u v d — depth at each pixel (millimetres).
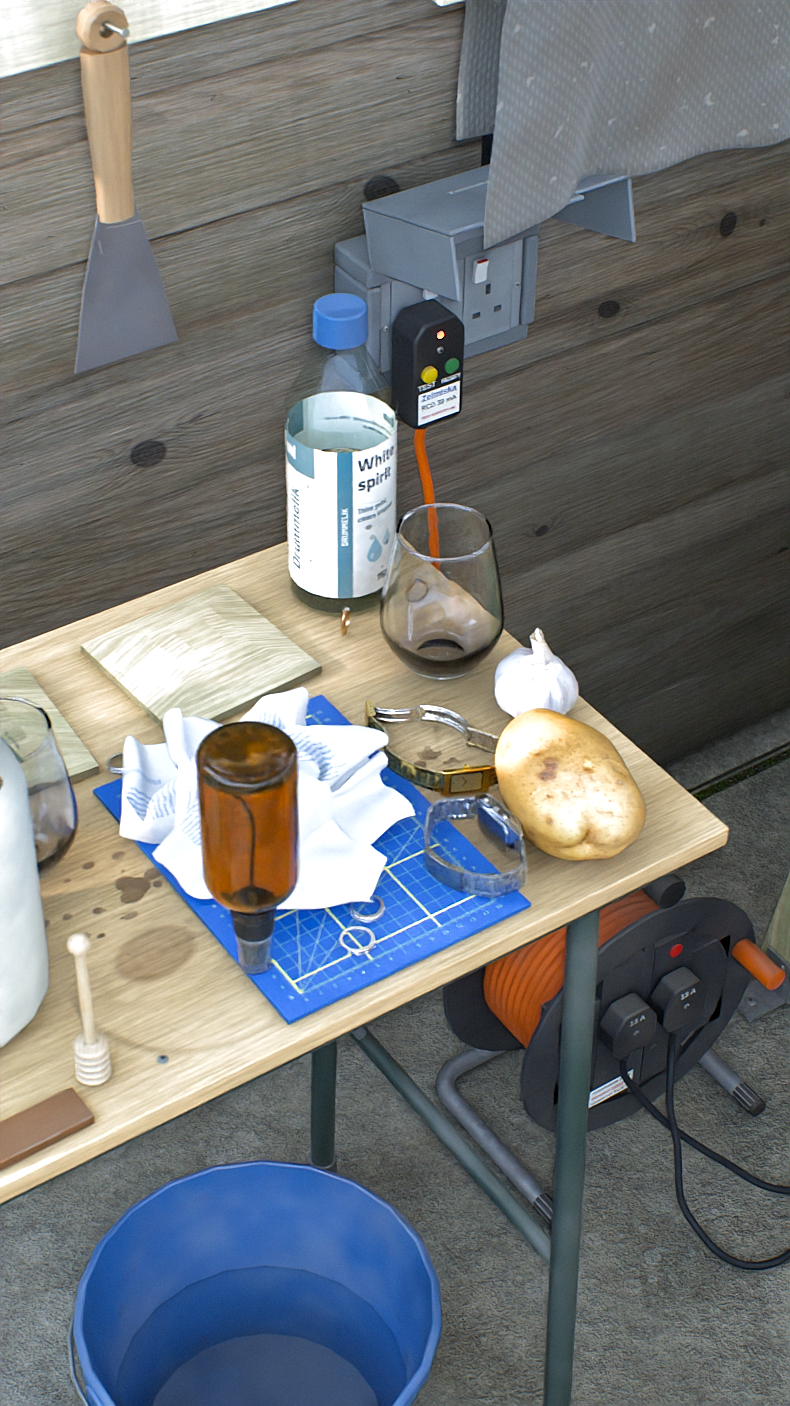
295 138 1811
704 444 2313
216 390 1908
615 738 1544
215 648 1576
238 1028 1344
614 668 2434
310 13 1754
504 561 2237
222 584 1657
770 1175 2165
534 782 1422
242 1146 2185
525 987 2073
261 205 1829
